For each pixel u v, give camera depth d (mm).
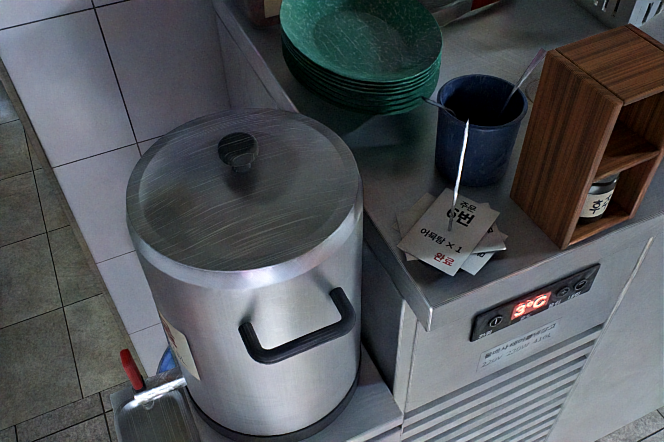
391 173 680
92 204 1148
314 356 591
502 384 908
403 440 897
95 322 1752
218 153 512
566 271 632
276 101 821
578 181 549
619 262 784
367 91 685
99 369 1657
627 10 813
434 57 699
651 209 640
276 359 498
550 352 895
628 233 634
